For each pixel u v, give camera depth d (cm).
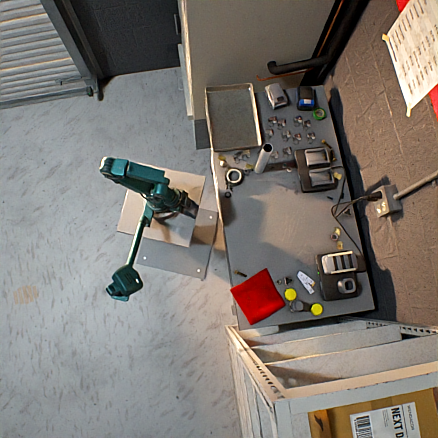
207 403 231.7
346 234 162.6
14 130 272.5
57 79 257.6
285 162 169.8
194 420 229.6
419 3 103.3
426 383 63.3
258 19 143.9
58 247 253.5
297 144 171.6
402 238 135.7
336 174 168.3
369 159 153.1
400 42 117.1
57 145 269.4
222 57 165.7
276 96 171.2
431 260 118.9
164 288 247.2
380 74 133.4
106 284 248.0
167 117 273.0
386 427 75.3
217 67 172.8
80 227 256.3
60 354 238.6
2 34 205.9
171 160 265.9
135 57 262.9
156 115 273.5
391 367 96.7
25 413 230.7
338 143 183.1
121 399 232.5
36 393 233.4
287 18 145.2
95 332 241.5
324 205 165.4
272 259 160.6
